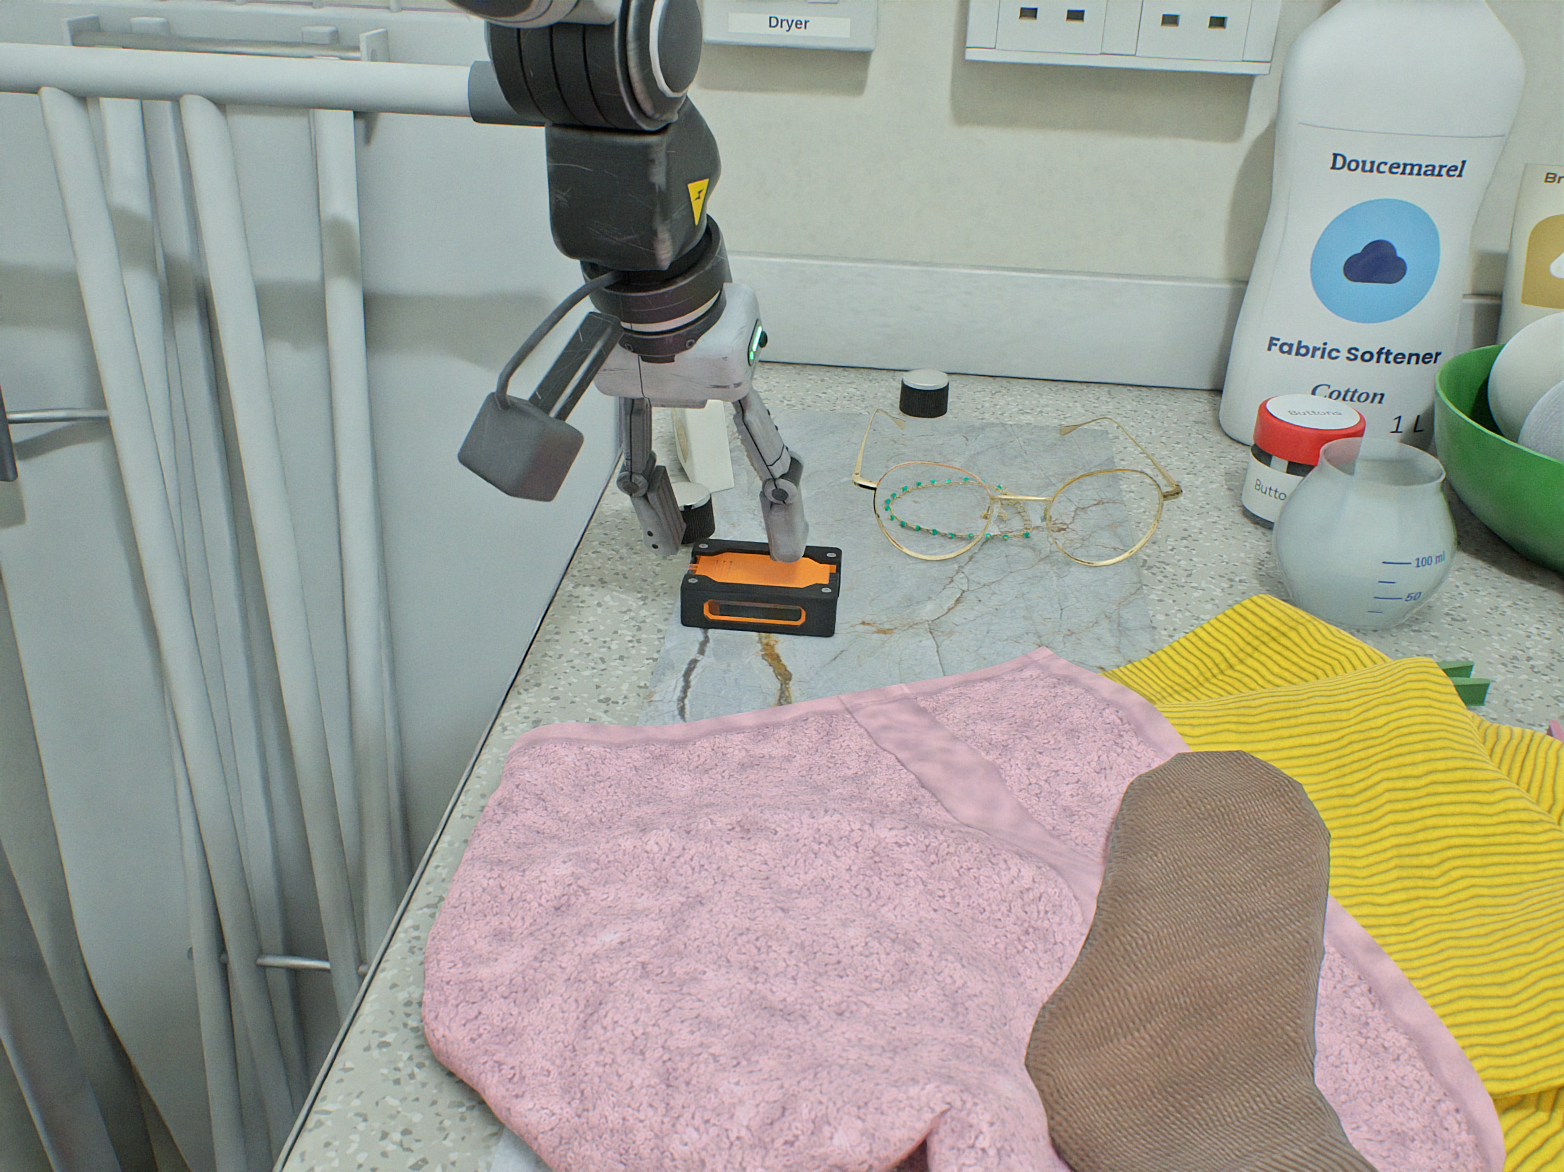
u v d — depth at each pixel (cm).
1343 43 66.2
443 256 80.0
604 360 45.5
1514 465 60.7
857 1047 33.9
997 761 48.5
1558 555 61.9
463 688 91.4
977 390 81.3
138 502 75.7
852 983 36.4
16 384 85.5
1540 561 64.4
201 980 92.7
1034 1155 31.5
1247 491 68.0
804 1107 31.8
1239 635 55.5
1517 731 47.6
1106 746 48.0
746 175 80.1
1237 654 55.2
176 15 75.9
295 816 96.7
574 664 56.0
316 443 85.3
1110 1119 35.7
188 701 82.0
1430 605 62.0
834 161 79.3
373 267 80.6
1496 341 76.2
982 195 79.5
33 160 79.8
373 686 84.9
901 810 46.1
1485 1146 35.6
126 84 64.9
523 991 37.3
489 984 37.6
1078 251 80.4
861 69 77.0
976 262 81.2
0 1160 101.4
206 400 83.5
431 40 75.3
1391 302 70.8
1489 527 65.2
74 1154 60.2
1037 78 76.4
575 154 43.5
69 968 108.4
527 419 42.5
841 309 81.9
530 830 44.6
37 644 92.9
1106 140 77.5
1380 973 40.1
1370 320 71.2
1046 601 60.9
